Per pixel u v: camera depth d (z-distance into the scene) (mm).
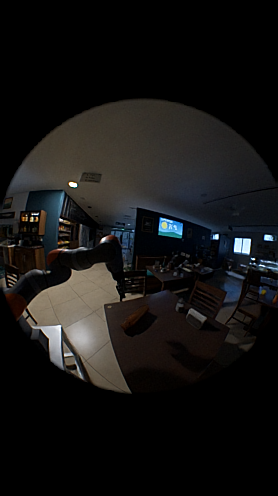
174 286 2472
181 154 884
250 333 465
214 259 3067
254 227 2612
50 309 865
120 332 408
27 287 199
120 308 632
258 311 517
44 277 303
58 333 304
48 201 1687
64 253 393
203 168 1028
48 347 166
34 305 732
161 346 328
